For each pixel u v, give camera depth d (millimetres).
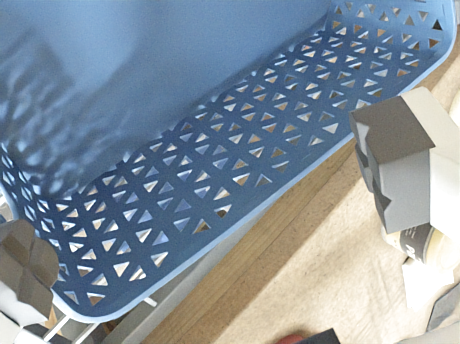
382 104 71
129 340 343
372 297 448
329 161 492
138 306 358
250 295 346
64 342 322
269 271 351
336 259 382
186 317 458
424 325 574
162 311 350
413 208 68
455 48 392
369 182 78
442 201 64
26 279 84
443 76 380
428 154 61
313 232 353
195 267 353
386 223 70
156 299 352
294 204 480
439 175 61
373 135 66
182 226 823
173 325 460
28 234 88
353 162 377
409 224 71
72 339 356
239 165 1039
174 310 473
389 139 64
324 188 376
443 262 363
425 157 61
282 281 352
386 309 479
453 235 66
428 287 493
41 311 83
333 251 375
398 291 478
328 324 419
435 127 62
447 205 63
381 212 71
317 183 481
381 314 477
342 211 361
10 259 79
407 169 62
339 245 377
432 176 62
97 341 348
